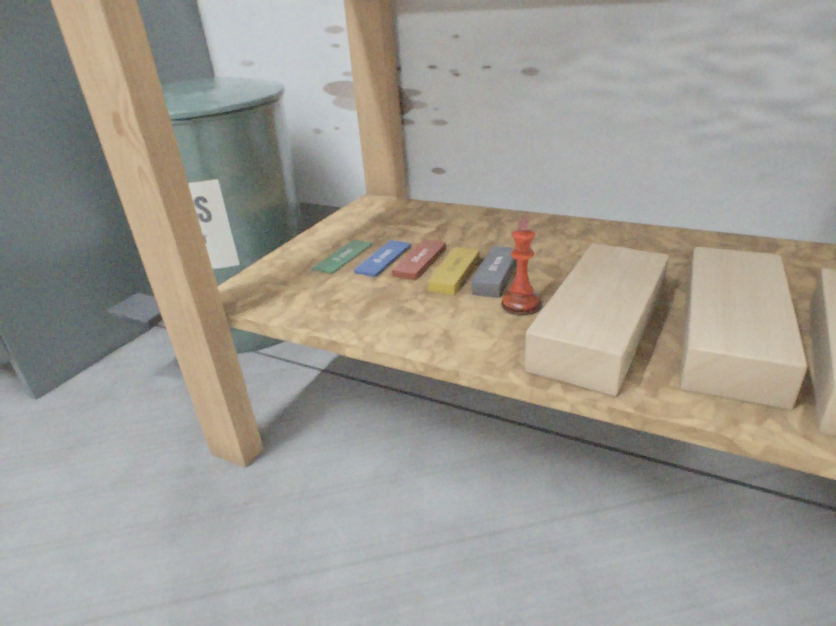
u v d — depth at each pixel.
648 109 0.792
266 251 0.914
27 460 0.789
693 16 0.718
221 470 0.747
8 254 0.832
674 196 0.833
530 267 0.715
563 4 0.777
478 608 0.561
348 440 0.779
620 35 0.764
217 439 0.743
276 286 0.718
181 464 0.761
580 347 0.485
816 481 0.666
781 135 0.737
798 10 0.669
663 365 0.525
